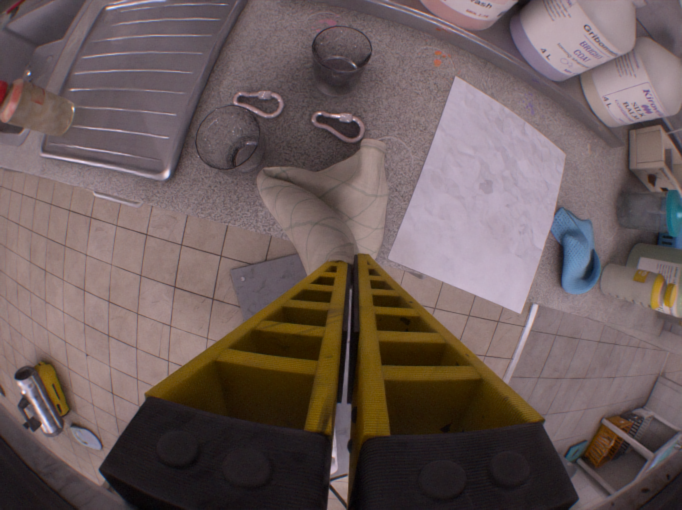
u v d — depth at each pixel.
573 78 0.406
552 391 1.618
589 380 1.673
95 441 1.311
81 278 1.213
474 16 0.327
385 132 0.424
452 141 0.434
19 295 1.145
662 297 0.354
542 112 0.447
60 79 0.332
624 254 0.512
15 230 1.096
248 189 0.414
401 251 0.446
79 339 1.243
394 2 0.349
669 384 1.705
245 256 1.306
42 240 1.146
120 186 0.388
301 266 1.324
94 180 0.379
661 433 1.496
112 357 1.281
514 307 0.479
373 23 0.399
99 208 1.189
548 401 1.626
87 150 0.363
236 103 0.387
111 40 0.335
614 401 1.800
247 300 1.316
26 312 1.165
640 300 0.469
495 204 0.454
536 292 0.485
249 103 0.398
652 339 0.632
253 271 1.305
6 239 1.084
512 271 0.471
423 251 0.450
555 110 0.450
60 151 0.352
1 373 1.146
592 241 0.487
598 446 1.709
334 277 0.077
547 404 1.629
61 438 1.282
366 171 0.253
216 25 0.364
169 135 0.382
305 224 0.158
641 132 0.428
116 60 0.346
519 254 0.469
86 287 1.222
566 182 0.468
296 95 0.404
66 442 1.291
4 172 1.018
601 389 1.723
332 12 0.390
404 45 0.409
